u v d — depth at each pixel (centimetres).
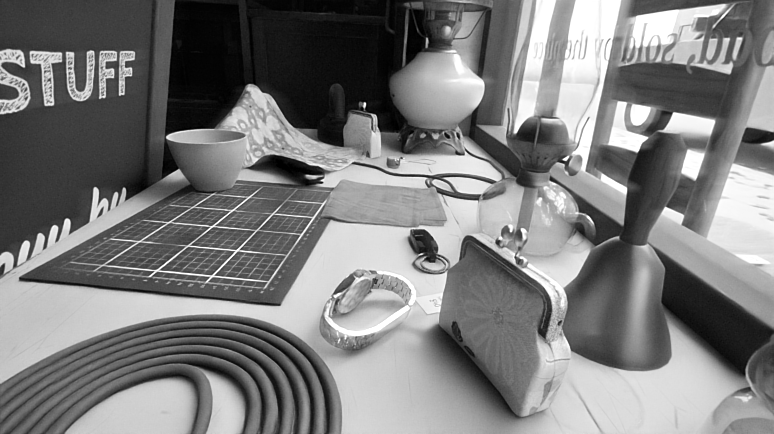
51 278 33.1
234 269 35.9
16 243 35.6
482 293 24.6
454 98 76.1
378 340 28.5
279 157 63.8
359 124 77.8
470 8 83.5
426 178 65.2
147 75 50.0
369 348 27.6
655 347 27.1
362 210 50.4
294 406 22.8
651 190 25.3
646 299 26.9
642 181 25.5
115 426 21.1
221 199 52.1
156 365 24.6
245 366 24.8
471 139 101.4
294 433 21.2
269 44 198.8
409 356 27.1
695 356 28.6
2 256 34.4
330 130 86.2
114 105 44.8
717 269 32.9
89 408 21.7
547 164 40.2
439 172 70.8
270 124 76.2
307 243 41.5
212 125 213.8
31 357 25.3
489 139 87.2
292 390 23.9
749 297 29.1
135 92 48.3
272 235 42.9
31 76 32.7
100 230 42.5
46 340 26.8
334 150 80.1
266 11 190.6
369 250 41.4
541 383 21.5
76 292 32.0
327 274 36.5
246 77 203.9
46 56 33.7
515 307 22.3
